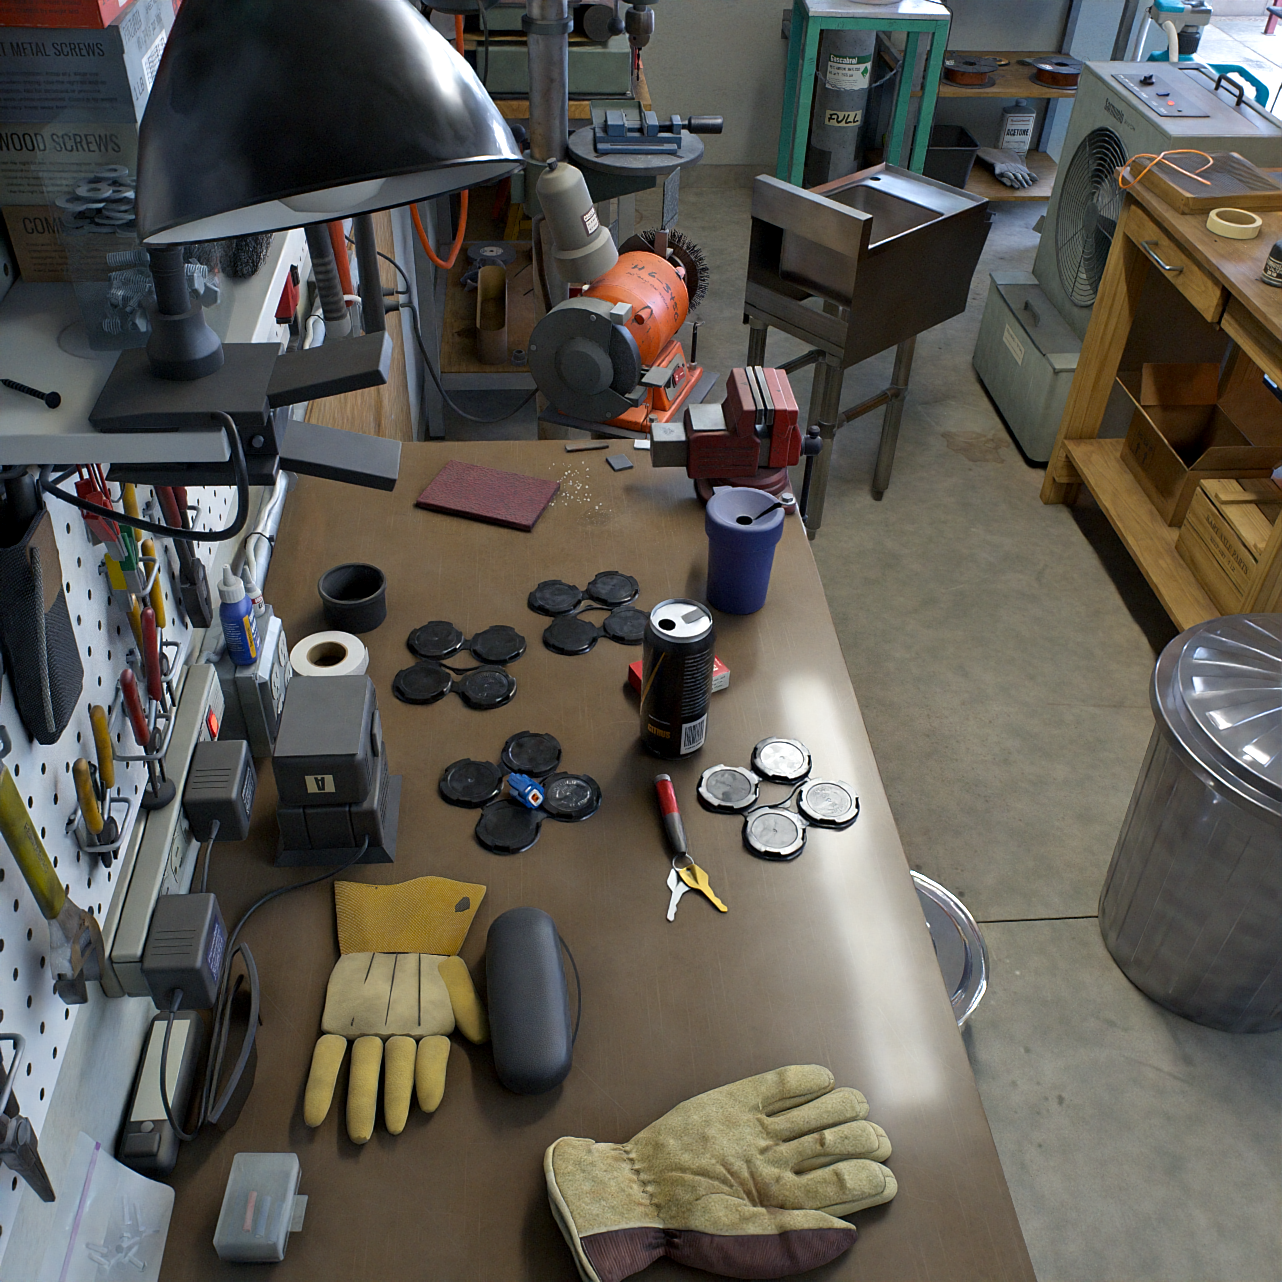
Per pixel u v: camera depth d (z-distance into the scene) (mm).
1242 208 2564
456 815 1138
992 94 4279
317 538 1457
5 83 613
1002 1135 1926
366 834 1077
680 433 1507
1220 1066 2029
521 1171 886
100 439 565
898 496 3280
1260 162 2864
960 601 2946
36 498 635
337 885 1063
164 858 892
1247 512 2585
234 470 582
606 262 1770
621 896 1074
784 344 3920
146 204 435
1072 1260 1784
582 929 1047
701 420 1492
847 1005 999
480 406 3567
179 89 422
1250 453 2709
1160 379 2973
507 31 2846
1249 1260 1792
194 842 1090
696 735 1178
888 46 4327
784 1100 917
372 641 1320
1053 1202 1848
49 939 706
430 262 3097
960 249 2872
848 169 4488
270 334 1350
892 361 3856
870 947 1042
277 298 700
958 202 2864
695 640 1104
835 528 3159
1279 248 2265
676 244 1947
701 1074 948
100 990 852
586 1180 847
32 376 601
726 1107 900
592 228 1744
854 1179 866
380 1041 950
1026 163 4784
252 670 1103
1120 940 2143
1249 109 2984
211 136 413
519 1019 936
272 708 1134
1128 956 2130
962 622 2886
